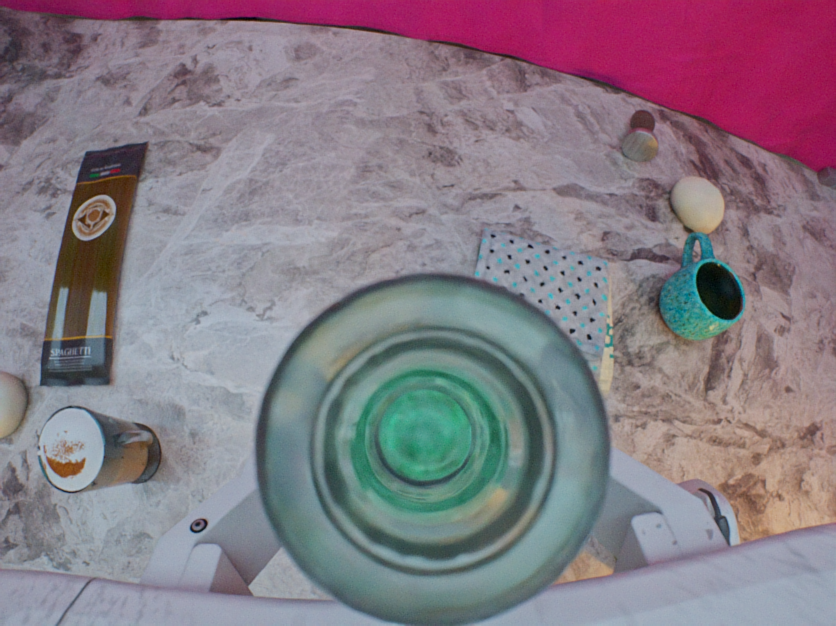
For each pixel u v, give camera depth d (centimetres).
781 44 49.2
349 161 56.0
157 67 59.4
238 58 60.7
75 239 47.3
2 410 38.6
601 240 56.0
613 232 56.6
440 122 59.4
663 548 5.5
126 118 55.8
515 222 55.4
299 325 48.8
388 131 58.1
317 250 51.7
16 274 47.0
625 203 58.4
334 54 62.2
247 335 47.9
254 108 57.6
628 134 57.6
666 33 53.2
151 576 5.9
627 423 48.8
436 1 57.5
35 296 46.5
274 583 40.3
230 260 50.4
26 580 5.1
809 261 60.1
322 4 60.5
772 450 49.3
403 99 60.2
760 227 60.7
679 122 65.6
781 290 57.4
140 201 51.7
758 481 47.9
